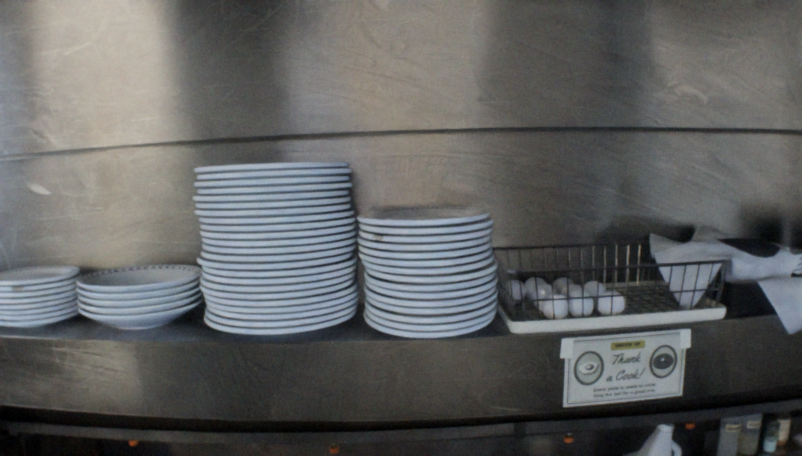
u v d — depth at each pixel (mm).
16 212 1090
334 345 857
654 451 1379
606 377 860
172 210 1090
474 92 1068
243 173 821
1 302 866
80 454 1480
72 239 1095
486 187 1084
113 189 1087
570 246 1089
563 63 1061
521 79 1066
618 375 860
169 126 1073
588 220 1089
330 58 1059
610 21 1050
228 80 1064
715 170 1079
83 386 866
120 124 1073
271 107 1068
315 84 1063
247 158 1081
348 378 861
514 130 1069
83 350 861
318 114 1069
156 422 1160
